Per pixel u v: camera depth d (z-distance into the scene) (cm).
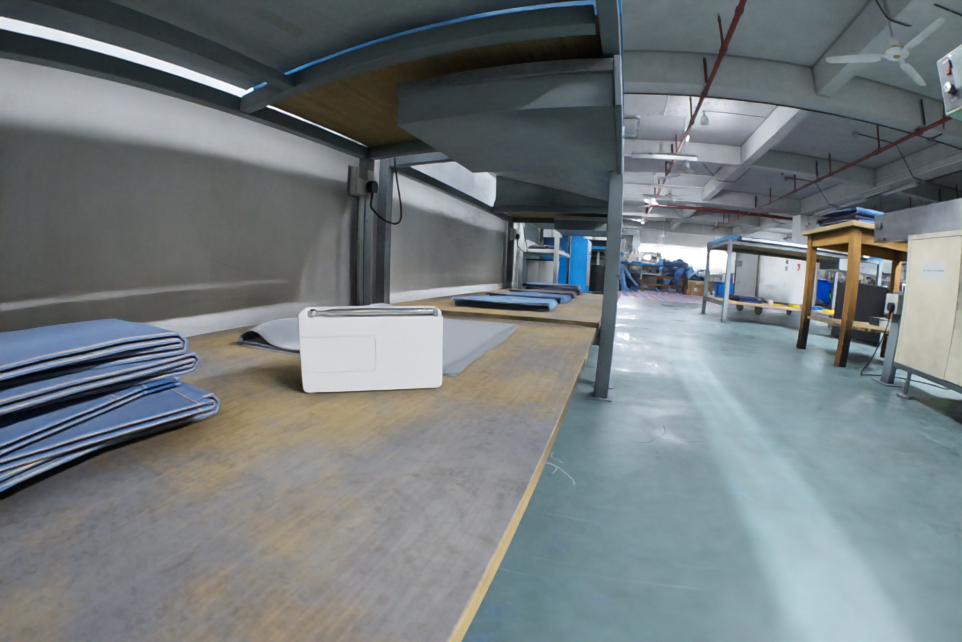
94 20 27.1
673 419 85.8
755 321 336.7
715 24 297.1
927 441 58.5
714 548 40.3
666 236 1825.2
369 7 43.9
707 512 48.3
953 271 66.8
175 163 58.7
